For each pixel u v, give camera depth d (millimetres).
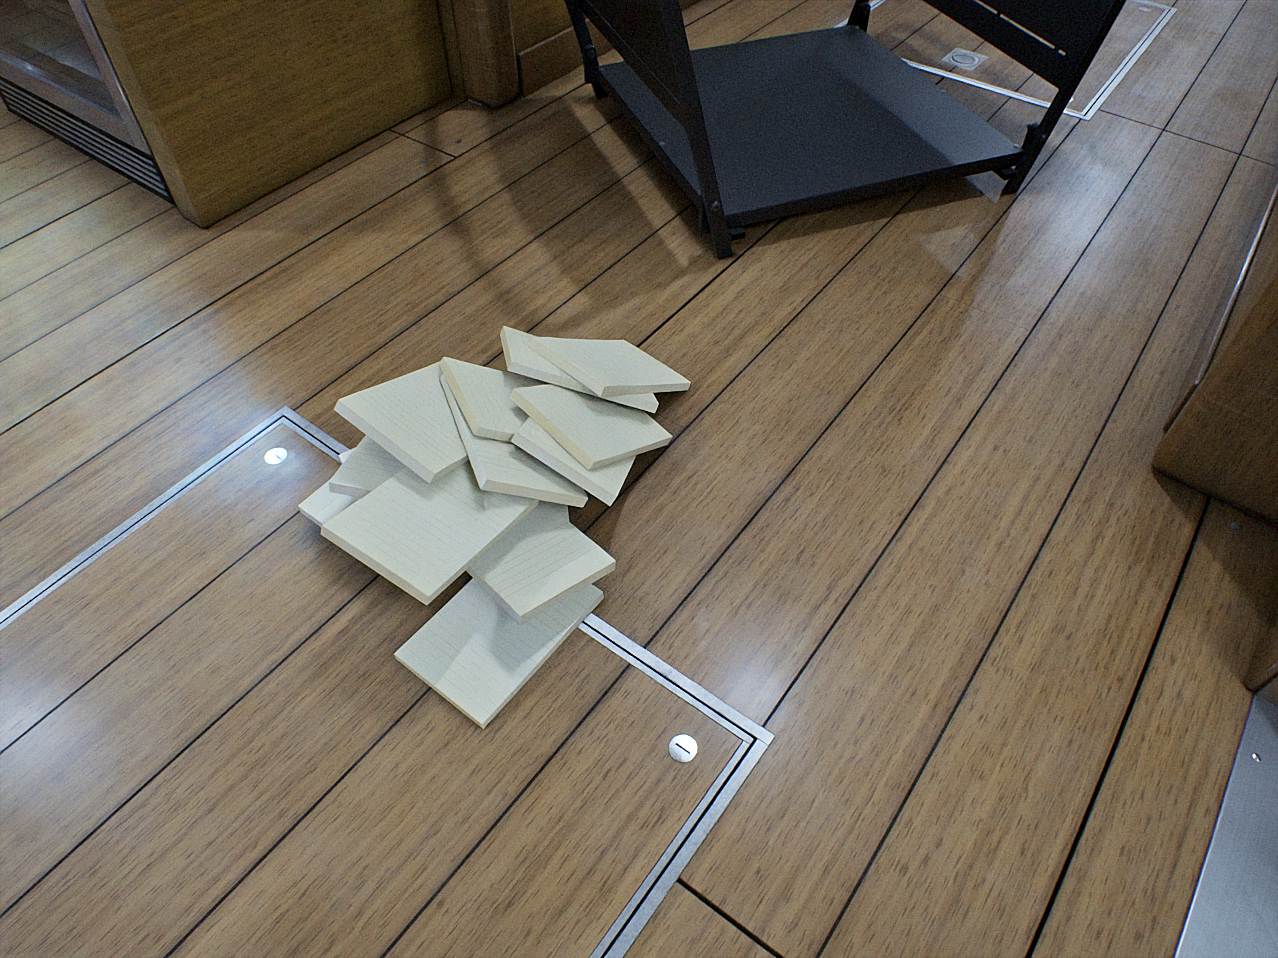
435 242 1083
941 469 829
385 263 1054
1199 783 623
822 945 557
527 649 693
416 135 1266
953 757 641
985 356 936
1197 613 720
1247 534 775
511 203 1140
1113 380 911
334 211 1133
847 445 850
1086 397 894
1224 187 1172
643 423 835
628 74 1273
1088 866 587
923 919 566
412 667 682
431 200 1147
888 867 589
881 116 1185
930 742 649
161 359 942
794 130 1158
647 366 885
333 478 702
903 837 602
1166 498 804
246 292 1019
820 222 1107
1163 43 1494
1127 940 555
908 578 747
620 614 725
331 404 892
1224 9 1610
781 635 711
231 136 1074
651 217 1116
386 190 1165
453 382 745
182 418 881
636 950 556
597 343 892
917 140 1141
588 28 1385
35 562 761
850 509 797
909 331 964
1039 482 818
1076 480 819
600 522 789
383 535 631
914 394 897
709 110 1196
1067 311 988
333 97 1170
